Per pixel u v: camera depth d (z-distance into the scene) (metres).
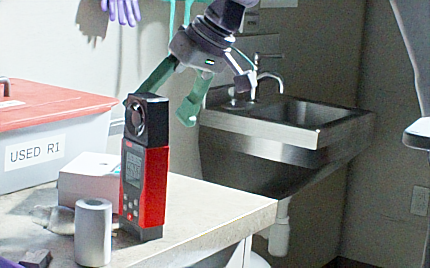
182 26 1.106
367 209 3.112
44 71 1.622
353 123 2.133
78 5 1.670
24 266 0.898
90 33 1.719
